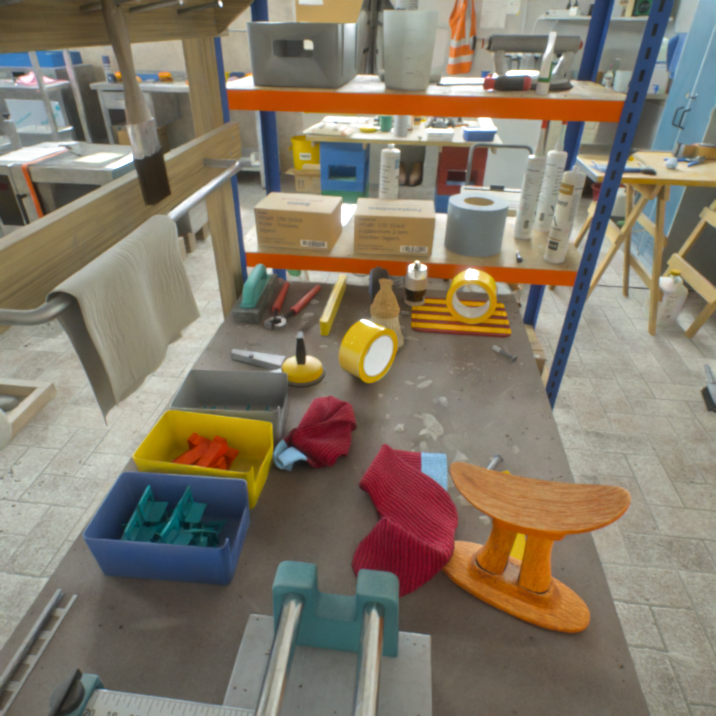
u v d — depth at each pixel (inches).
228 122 40.93
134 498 25.81
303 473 28.92
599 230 46.05
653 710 47.08
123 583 23.16
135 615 21.93
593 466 72.90
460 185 134.73
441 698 19.41
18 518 63.96
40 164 102.73
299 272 63.69
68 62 135.35
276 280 48.62
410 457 29.72
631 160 96.16
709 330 105.91
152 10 27.13
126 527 22.47
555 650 20.96
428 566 23.34
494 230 49.80
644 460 74.05
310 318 43.88
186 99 198.37
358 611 18.10
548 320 108.48
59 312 17.35
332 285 49.38
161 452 28.56
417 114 42.56
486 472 21.09
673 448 76.24
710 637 52.77
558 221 48.01
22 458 72.59
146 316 22.07
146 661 20.37
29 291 19.78
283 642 16.41
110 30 21.28
